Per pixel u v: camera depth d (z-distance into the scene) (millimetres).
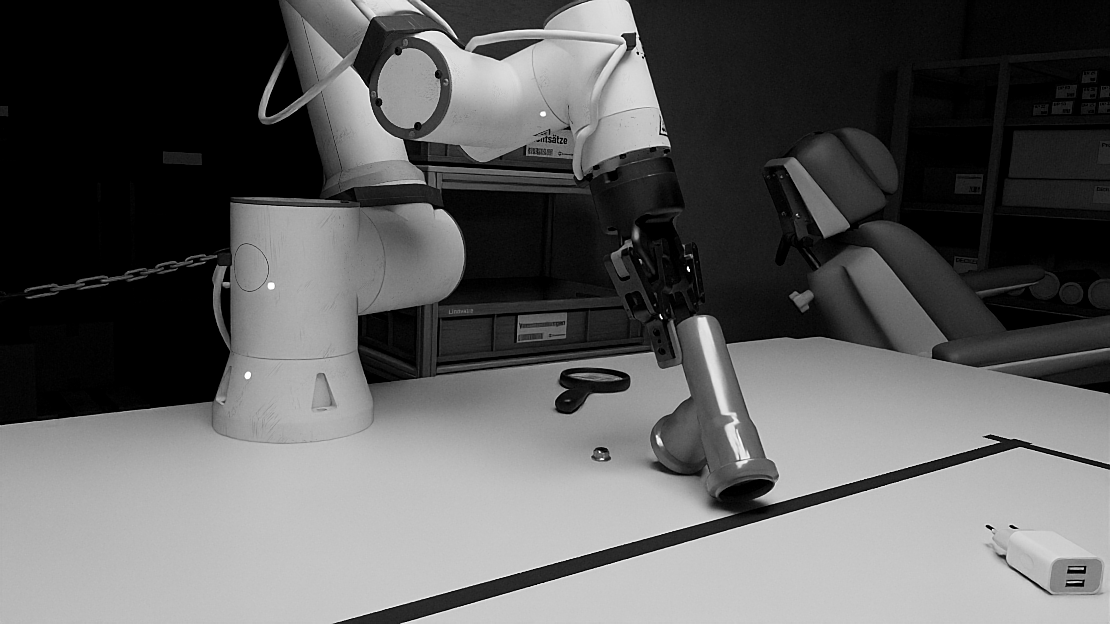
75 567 519
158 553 543
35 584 496
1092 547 626
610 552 577
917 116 3609
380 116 704
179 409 874
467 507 644
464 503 651
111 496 631
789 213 1976
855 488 727
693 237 2880
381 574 529
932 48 3608
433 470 721
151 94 7480
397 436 810
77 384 3823
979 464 811
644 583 534
